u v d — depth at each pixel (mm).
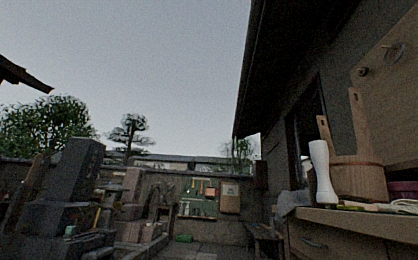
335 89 1353
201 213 3437
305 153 3826
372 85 964
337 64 1345
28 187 1604
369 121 972
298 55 2087
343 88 1260
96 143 1899
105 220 2061
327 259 467
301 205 582
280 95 2711
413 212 381
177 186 3788
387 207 454
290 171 2189
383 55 904
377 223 278
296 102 2078
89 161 1815
